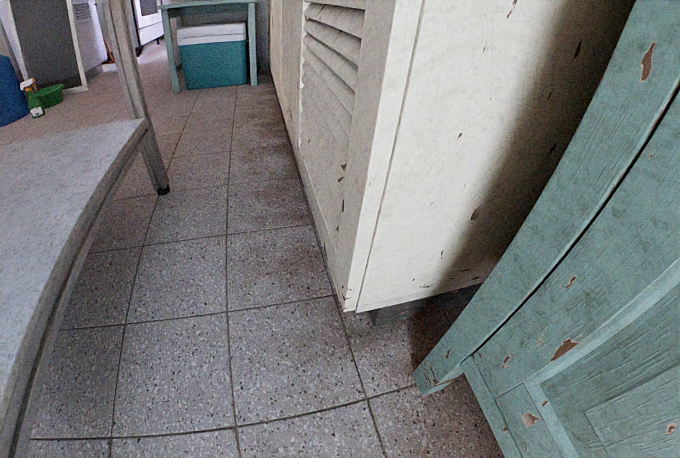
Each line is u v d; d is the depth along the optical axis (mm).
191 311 490
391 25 169
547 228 190
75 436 294
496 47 192
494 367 259
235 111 1171
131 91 519
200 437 342
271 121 1110
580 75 227
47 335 229
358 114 255
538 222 198
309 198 583
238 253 604
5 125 1072
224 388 402
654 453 103
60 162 412
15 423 159
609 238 142
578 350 168
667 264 107
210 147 924
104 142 471
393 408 409
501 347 249
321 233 503
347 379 438
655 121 104
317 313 522
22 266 246
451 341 334
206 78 1375
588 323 159
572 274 172
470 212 334
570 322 174
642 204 119
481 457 353
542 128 267
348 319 520
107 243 575
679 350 100
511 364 235
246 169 839
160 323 462
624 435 125
